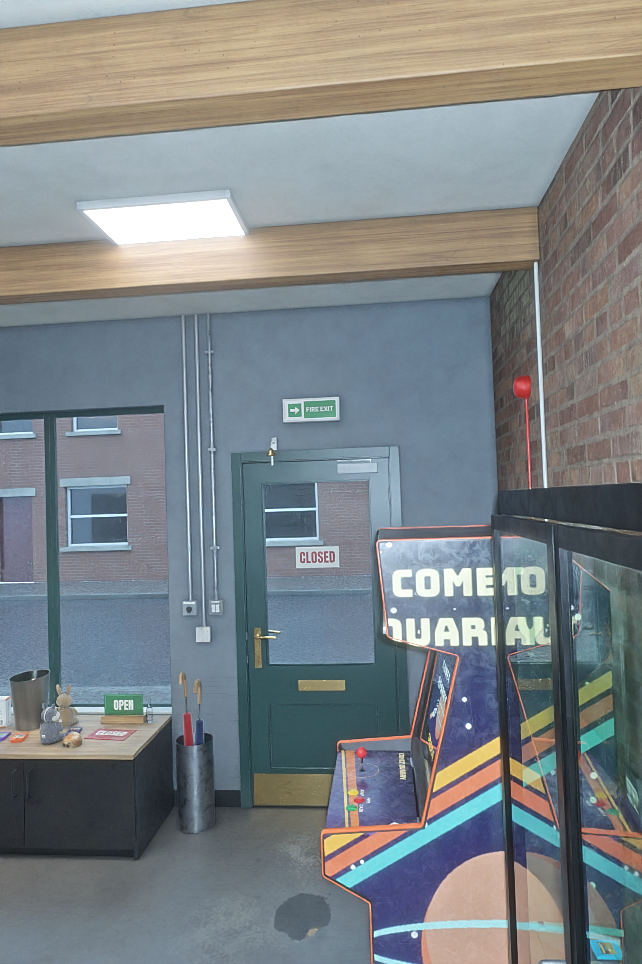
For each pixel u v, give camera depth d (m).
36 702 3.645
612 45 1.375
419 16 1.419
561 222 2.255
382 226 2.622
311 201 2.460
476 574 1.614
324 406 3.741
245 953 2.549
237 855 3.257
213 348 3.871
